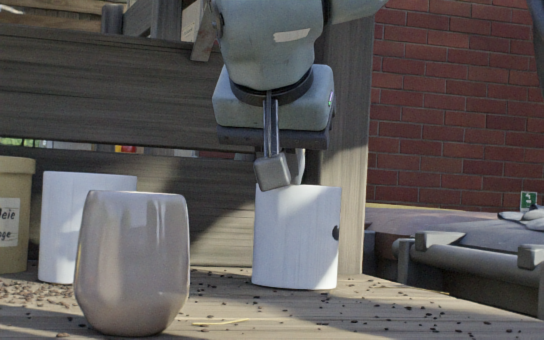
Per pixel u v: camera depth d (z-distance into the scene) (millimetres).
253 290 855
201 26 1023
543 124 5253
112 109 1035
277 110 759
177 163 1058
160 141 1052
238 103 787
